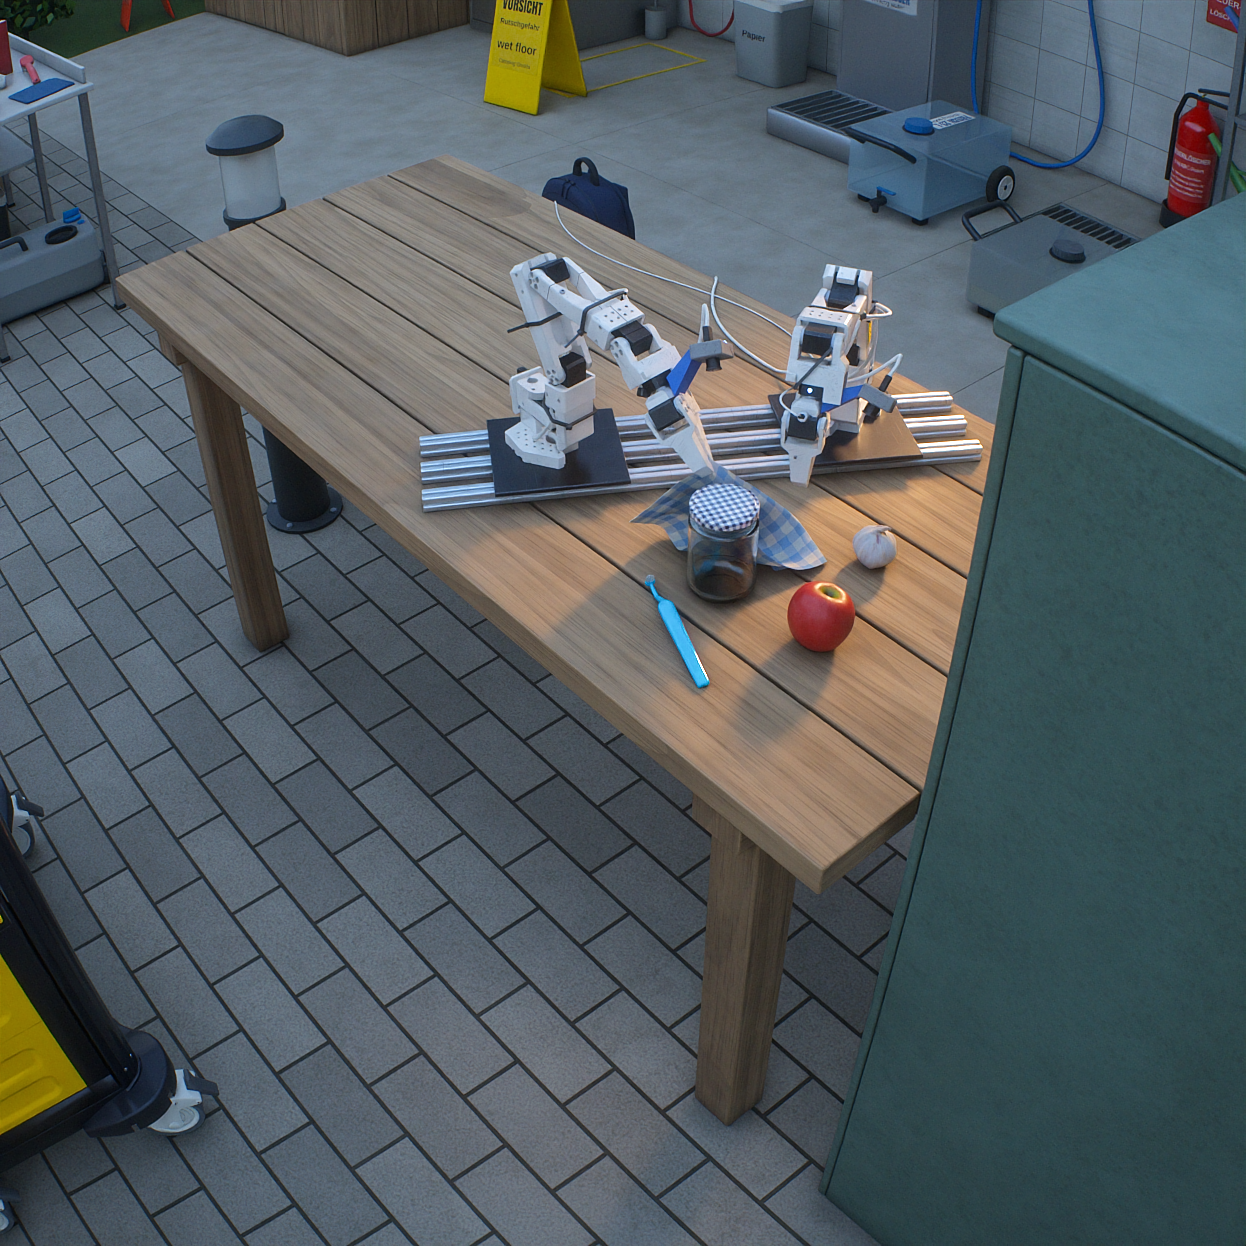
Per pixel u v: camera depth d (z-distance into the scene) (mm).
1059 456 842
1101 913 999
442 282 2011
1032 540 895
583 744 2324
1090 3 3890
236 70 5322
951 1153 1351
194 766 2282
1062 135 4325
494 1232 1635
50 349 3451
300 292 2004
